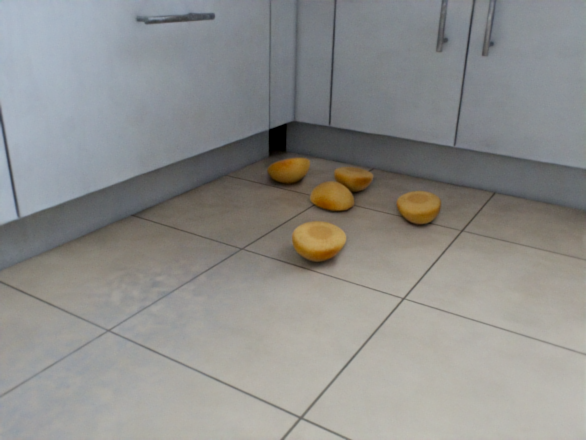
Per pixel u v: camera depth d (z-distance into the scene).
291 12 1.335
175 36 1.033
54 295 0.847
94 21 0.880
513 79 1.149
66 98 0.867
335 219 1.136
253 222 1.113
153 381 0.674
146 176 1.144
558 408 0.648
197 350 0.732
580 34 1.063
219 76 1.163
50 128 0.855
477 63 1.175
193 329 0.775
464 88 1.205
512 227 1.120
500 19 1.127
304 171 1.295
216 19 1.117
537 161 1.230
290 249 1.007
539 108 1.140
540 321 0.812
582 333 0.787
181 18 0.975
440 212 1.183
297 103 1.431
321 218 1.139
